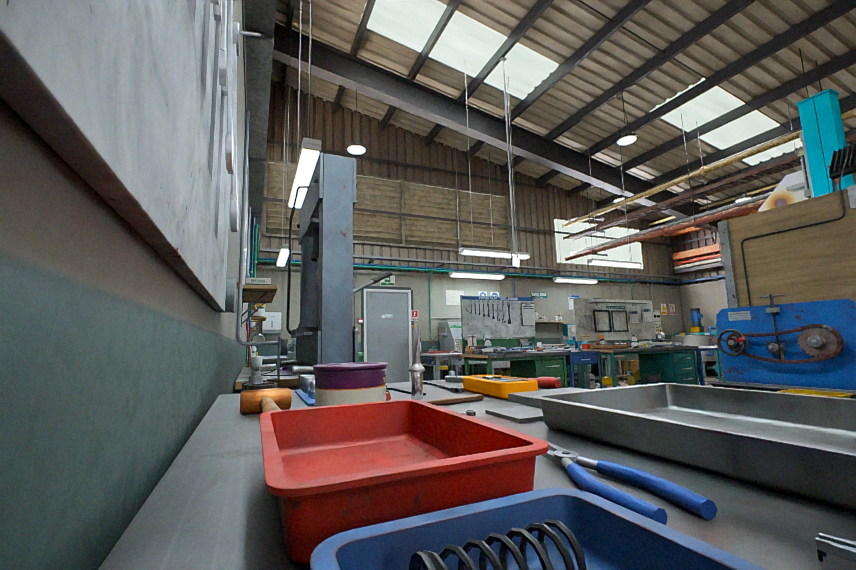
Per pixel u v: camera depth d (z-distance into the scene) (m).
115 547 0.229
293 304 6.813
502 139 7.442
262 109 2.679
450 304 8.037
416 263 8.169
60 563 0.194
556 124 7.669
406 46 6.284
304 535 0.200
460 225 8.653
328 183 1.324
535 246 9.463
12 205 0.146
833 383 1.511
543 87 6.564
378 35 6.128
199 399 0.692
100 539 0.246
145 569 0.205
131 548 0.228
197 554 0.219
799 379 1.605
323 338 1.247
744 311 1.793
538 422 0.546
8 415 0.148
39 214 0.164
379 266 7.666
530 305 5.489
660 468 0.343
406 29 5.933
